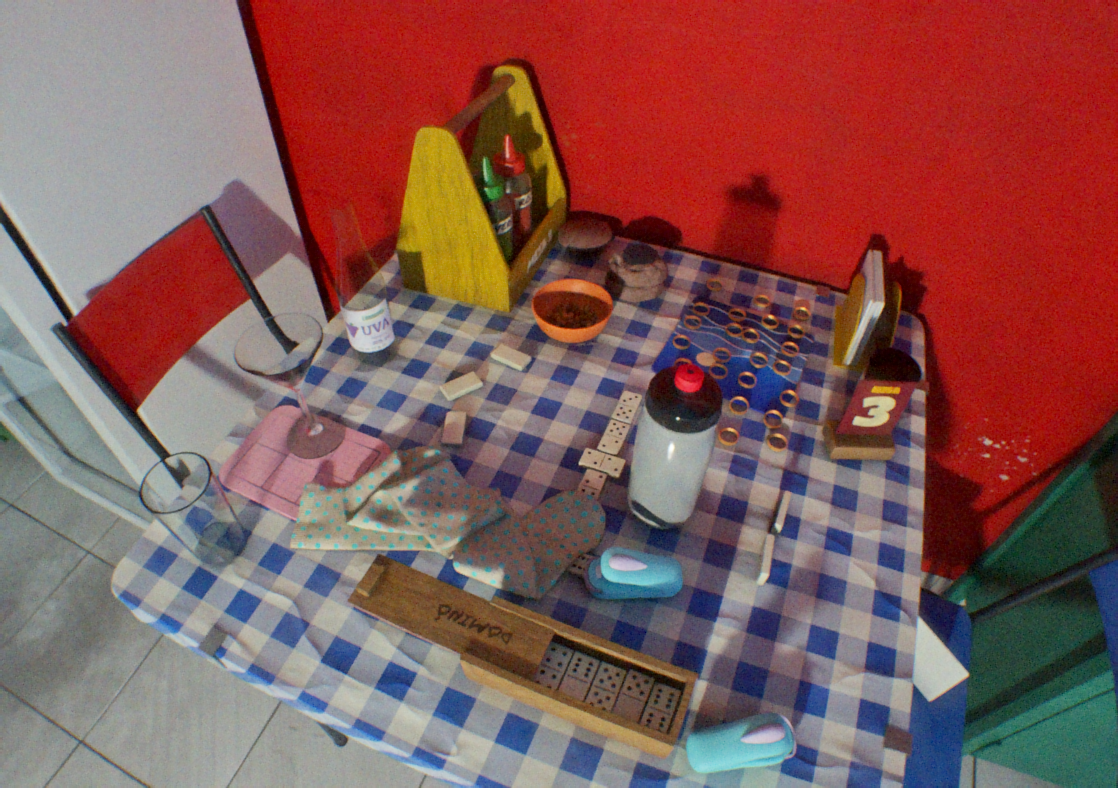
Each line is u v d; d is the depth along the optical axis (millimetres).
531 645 542
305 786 1123
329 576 632
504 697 555
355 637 589
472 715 543
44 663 1254
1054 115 666
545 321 868
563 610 612
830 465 727
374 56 972
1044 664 897
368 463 724
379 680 562
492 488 702
